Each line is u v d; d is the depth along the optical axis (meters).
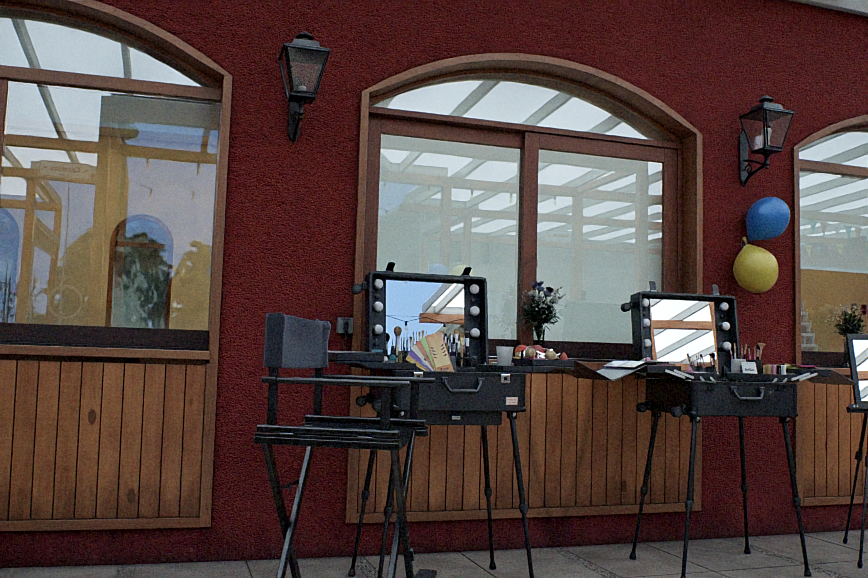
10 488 3.654
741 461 4.334
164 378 3.876
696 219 4.806
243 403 3.989
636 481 4.576
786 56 5.113
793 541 4.673
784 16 5.132
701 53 4.922
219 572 3.707
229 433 3.960
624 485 4.551
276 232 4.094
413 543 4.189
